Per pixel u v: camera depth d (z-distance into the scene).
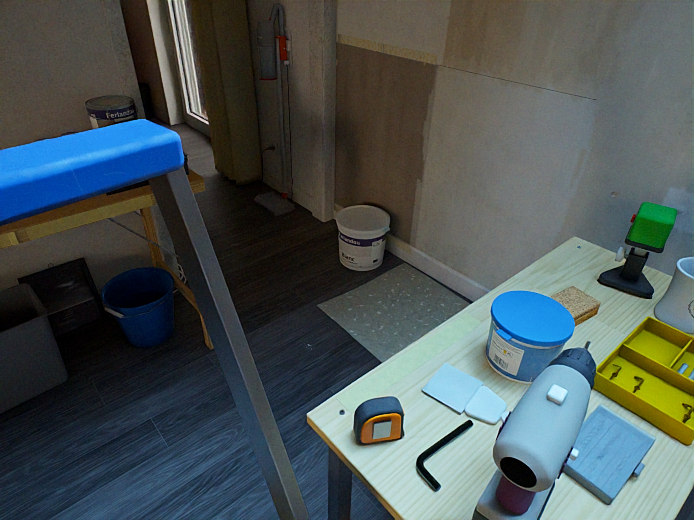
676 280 0.893
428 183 2.220
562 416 0.485
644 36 1.386
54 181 0.331
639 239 0.958
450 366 0.817
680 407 0.761
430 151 2.142
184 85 4.108
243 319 2.108
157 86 4.218
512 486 0.529
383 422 0.661
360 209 2.472
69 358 1.897
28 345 1.630
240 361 0.465
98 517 1.386
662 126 1.429
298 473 1.505
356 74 2.332
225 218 2.873
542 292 1.008
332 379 1.829
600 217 1.662
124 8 4.155
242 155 3.097
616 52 1.452
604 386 0.773
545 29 1.584
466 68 1.857
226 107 2.912
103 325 2.060
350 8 2.212
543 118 1.692
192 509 1.407
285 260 2.507
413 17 1.963
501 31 1.700
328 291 2.291
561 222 1.779
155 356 1.913
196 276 0.443
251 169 3.190
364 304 2.212
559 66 1.590
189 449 1.569
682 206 1.462
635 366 0.832
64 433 1.614
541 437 0.462
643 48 1.398
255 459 1.543
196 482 1.475
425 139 2.140
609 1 1.422
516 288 1.018
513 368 0.782
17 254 1.829
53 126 1.721
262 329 2.056
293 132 2.834
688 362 0.844
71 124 1.755
